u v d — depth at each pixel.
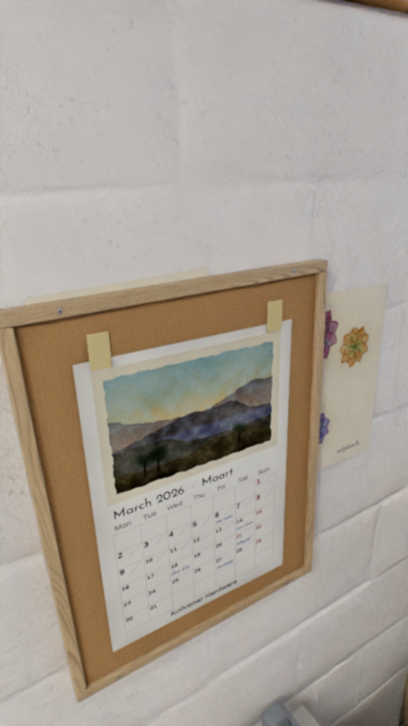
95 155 0.460
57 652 0.614
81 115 0.442
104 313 0.492
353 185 0.645
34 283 0.462
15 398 0.463
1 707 0.596
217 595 0.717
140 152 0.481
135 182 0.488
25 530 0.538
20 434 0.477
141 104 0.468
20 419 0.472
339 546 0.886
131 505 0.582
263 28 0.507
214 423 0.613
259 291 0.589
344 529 0.880
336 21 0.550
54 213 0.451
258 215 0.575
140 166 0.486
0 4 0.385
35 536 0.547
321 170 0.606
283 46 0.525
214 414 0.609
